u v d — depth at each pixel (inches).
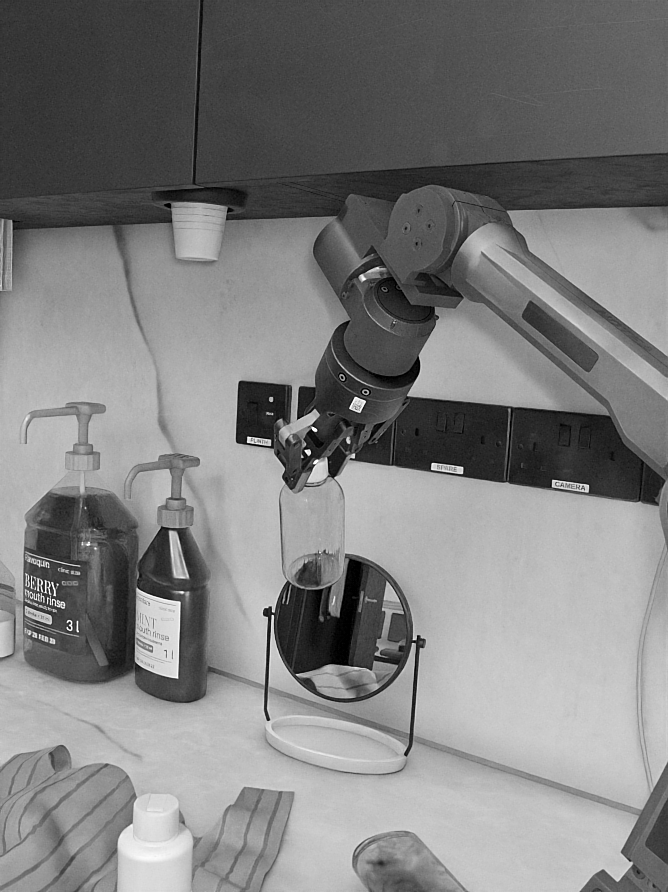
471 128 23.61
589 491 36.12
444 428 39.58
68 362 54.46
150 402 50.62
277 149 27.31
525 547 38.26
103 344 52.53
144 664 45.46
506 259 21.82
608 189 31.18
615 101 21.41
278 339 45.08
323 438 28.95
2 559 59.81
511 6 22.71
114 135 31.34
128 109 30.86
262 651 47.17
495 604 39.26
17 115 34.36
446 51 23.85
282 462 29.54
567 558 37.22
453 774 38.87
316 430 28.19
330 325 43.21
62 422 55.18
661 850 18.88
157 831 22.23
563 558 37.32
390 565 42.23
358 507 43.03
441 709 41.19
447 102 23.95
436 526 40.67
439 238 22.71
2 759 37.75
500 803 36.54
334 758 38.48
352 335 26.05
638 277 34.73
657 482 33.61
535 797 37.18
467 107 23.63
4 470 58.96
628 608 35.88
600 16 21.44
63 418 55.09
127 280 51.00
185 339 48.73
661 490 18.47
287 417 44.78
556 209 36.41
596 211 35.48
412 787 37.53
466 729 40.51
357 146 25.67
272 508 46.08
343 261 26.01
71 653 46.00
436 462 40.04
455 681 40.67
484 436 38.61
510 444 37.98
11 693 44.60
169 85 29.68
